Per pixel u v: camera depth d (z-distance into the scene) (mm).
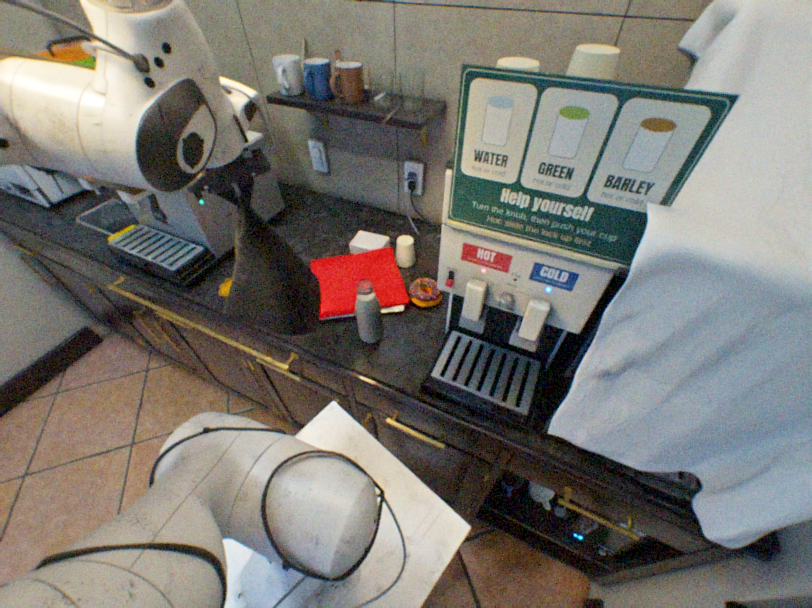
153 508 260
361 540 333
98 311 1853
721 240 362
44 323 1875
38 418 1814
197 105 331
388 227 1341
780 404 441
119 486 1589
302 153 1430
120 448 1708
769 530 522
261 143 1187
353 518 328
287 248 672
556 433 714
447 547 621
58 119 289
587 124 387
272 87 1282
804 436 478
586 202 444
